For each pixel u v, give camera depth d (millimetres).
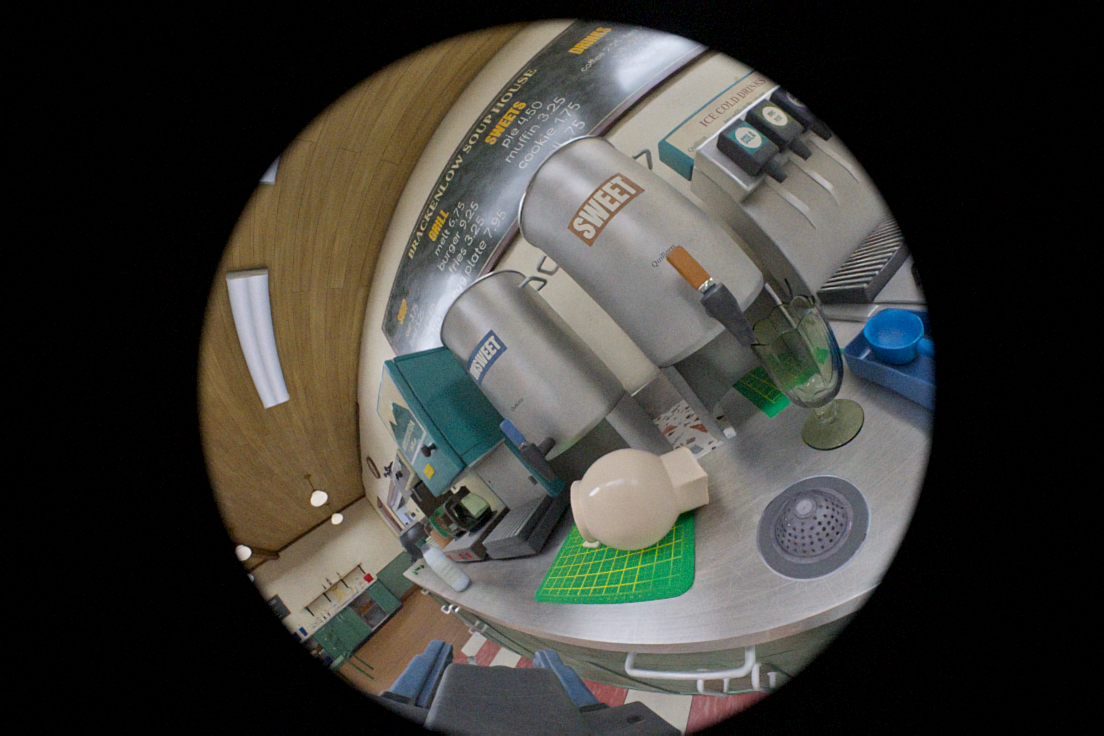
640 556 254
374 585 2768
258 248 392
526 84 438
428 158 740
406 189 857
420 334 1059
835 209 206
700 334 255
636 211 233
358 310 1293
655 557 234
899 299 101
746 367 424
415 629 1799
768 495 181
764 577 114
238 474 775
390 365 472
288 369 996
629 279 276
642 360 689
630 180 228
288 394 1101
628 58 285
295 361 1025
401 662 1115
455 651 1143
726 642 92
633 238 246
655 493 226
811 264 286
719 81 241
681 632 122
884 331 116
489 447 543
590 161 232
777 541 130
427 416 474
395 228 972
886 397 102
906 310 82
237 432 699
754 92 161
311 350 1115
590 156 232
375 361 1466
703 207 467
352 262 977
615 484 240
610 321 692
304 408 1347
